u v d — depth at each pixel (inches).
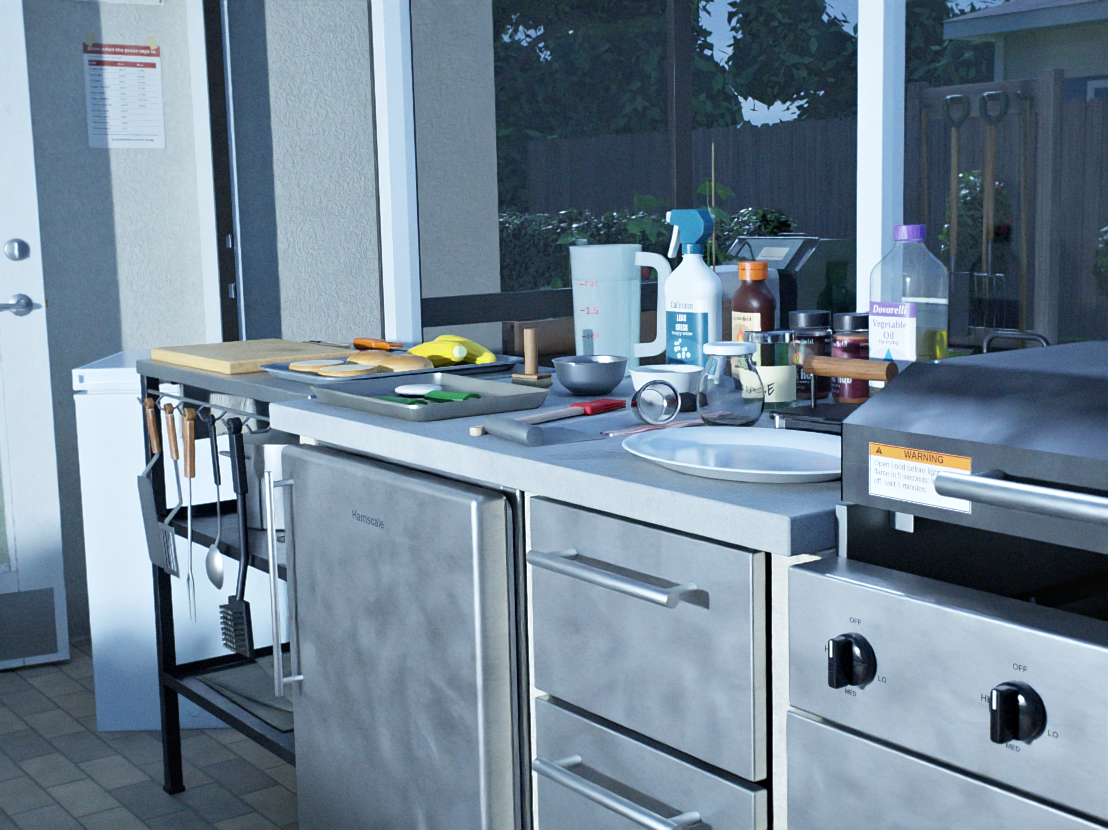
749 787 62.84
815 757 59.12
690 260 96.39
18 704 150.34
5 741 140.09
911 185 276.33
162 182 172.07
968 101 263.89
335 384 95.03
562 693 72.76
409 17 138.65
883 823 56.55
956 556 62.69
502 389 93.03
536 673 74.41
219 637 140.66
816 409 82.54
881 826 56.65
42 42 163.12
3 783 129.95
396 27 137.96
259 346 121.08
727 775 64.18
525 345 98.39
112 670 141.06
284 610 140.32
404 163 139.81
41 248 165.17
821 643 56.90
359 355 109.19
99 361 143.47
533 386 97.81
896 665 53.97
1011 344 263.35
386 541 81.86
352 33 183.62
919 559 61.41
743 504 60.48
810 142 544.19
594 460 71.26
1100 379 53.96
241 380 106.66
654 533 65.80
